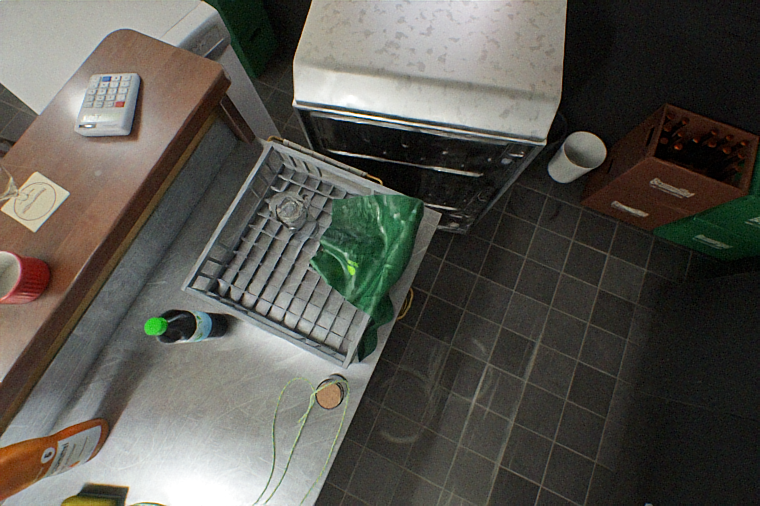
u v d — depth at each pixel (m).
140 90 0.636
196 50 1.004
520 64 0.793
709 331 1.268
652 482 1.230
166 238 0.740
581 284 1.621
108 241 0.566
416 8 0.844
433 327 1.579
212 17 0.980
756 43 1.040
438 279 1.639
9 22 0.977
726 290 1.273
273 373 0.685
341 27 0.831
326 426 0.658
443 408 1.484
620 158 1.486
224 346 0.701
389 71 0.795
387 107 0.833
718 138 1.345
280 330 0.624
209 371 0.688
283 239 0.747
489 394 1.498
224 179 0.804
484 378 1.516
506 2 0.844
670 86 1.272
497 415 1.474
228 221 0.676
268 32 1.892
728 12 1.001
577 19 1.198
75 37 0.958
